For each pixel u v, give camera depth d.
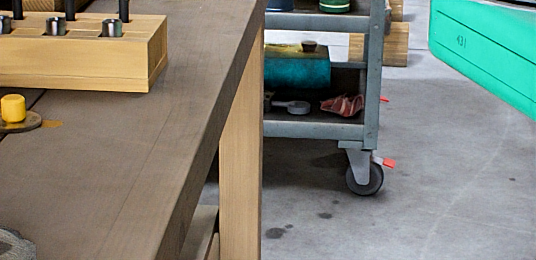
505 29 0.824
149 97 0.804
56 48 0.807
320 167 2.688
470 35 0.878
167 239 0.590
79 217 0.593
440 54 0.946
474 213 2.428
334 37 3.937
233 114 1.625
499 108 3.172
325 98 2.657
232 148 1.647
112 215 0.597
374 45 2.338
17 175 0.650
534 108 0.788
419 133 2.945
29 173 0.654
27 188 0.631
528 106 0.797
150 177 0.652
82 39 0.803
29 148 0.696
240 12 1.076
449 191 2.551
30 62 0.813
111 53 0.804
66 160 0.676
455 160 2.750
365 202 2.480
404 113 3.109
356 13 2.419
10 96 0.735
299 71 2.718
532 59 0.783
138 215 0.598
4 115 0.731
